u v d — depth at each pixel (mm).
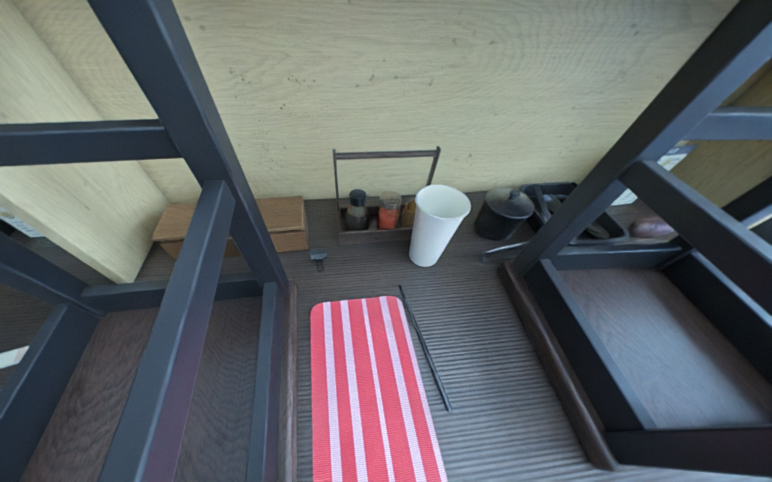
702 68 203
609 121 516
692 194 223
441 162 552
